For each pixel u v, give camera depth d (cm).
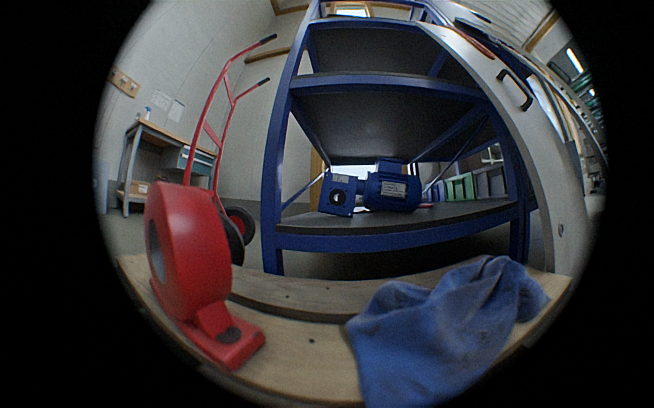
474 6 241.7
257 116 221.7
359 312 14.7
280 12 317.6
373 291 20.0
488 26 291.4
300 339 9.1
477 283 9.8
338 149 104.8
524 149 16.6
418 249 72.8
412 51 68.0
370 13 286.8
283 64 251.6
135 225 32.2
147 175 78.9
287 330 10.1
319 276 48.6
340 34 59.7
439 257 56.2
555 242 8.1
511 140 34.8
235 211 69.3
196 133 38.9
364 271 53.3
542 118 20.6
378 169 51.2
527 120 19.2
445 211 42.8
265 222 30.2
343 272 52.9
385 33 58.5
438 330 7.1
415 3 60.5
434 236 29.2
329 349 8.1
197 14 88.7
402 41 62.3
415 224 30.1
